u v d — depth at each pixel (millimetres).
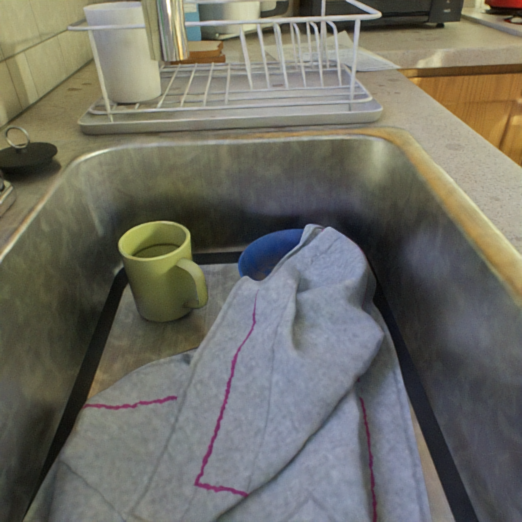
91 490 336
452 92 1038
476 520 323
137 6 581
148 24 238
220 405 405
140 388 423
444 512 340
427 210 425
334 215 600
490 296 318
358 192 577
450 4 1136
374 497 345
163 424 392
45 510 344
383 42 1050
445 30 1160
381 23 1165
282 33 1204
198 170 559
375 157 543
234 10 1044
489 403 318
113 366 472
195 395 411
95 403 398
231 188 574
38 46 737
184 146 543
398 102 656
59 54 818
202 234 607
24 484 346
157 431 387
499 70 1031
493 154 488
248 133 556
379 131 547
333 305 452
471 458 342
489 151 495
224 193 577
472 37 1066
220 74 722
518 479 285
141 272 482
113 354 486
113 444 364
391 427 400
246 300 475
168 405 418
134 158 548
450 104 1061
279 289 461
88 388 444
